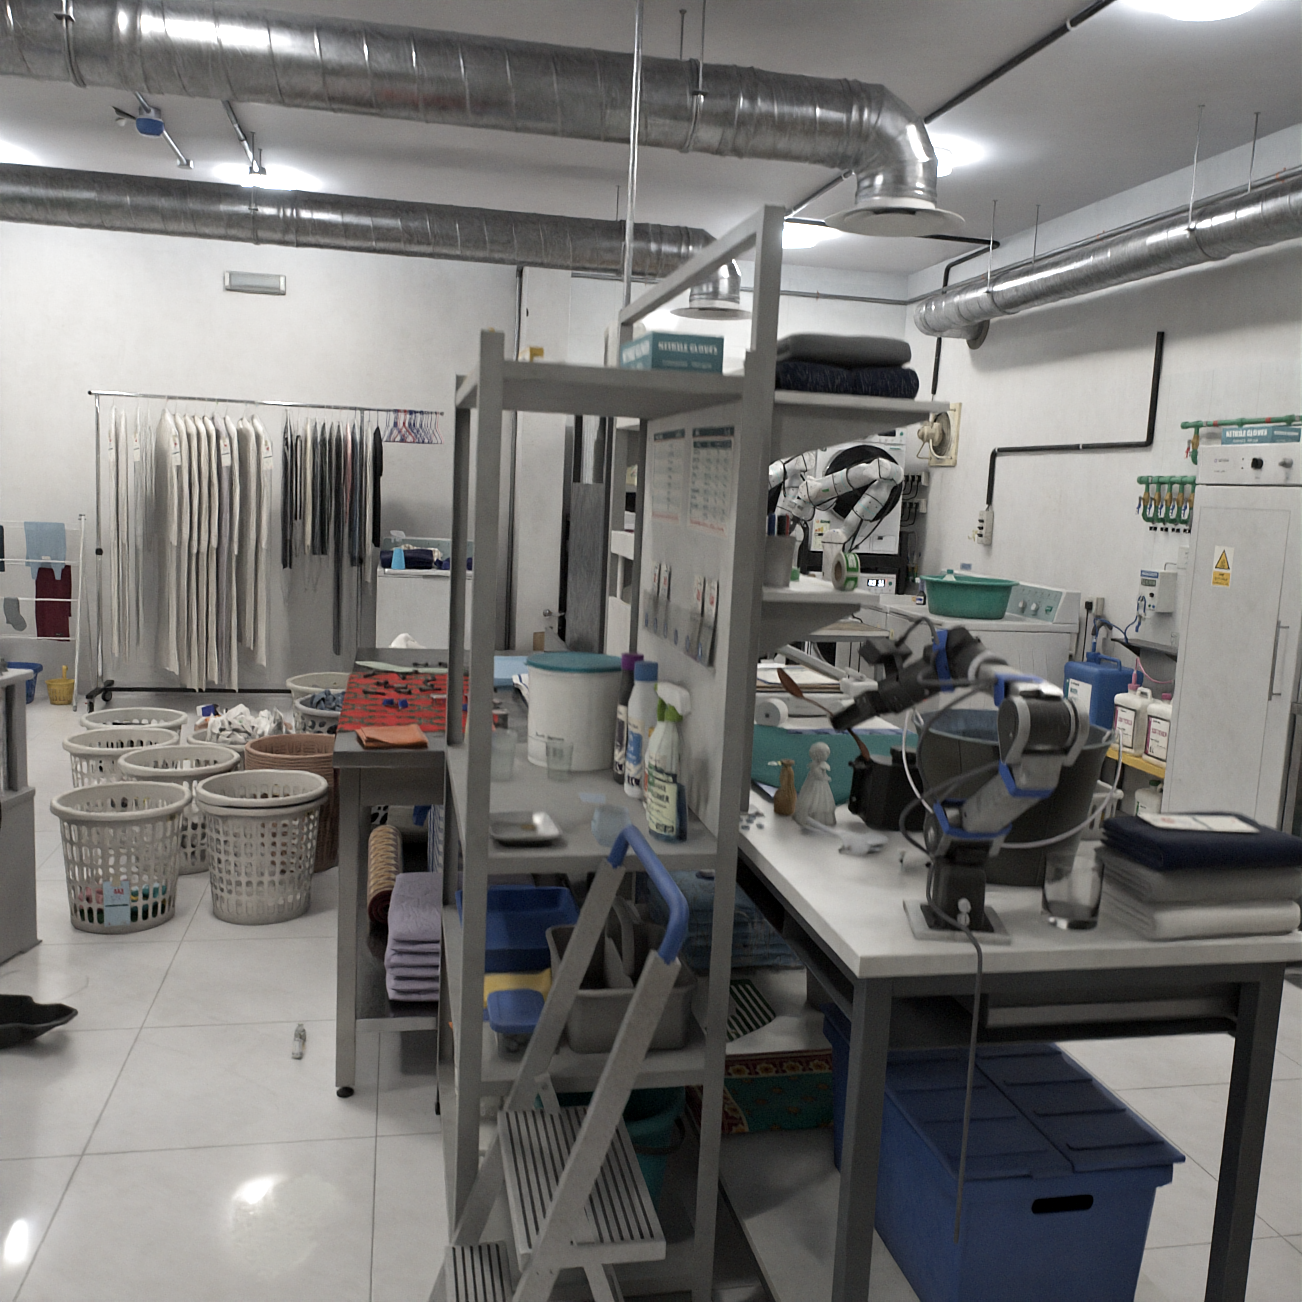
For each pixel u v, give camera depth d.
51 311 7.353
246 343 7.604
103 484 7.547
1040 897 1.871
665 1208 2.306
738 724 1.992
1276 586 3.961
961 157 5.474
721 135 3.801
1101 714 5.388
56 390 7.419
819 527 7.808
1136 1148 1.864
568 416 8.068
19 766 3.591
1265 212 4.299
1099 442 6.082
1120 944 1.685
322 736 4.710
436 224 5.879
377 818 4.987
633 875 2.875
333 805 4.478
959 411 7.587
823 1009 2.318
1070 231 6.387
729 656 1.973
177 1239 2.332
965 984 1.658
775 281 2.146
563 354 7.601
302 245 5.857
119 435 7.527
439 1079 2.758
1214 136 4.990
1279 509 3.955
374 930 3.435
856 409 2.228
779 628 2.256
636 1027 1.578
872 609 6.464
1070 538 6.326
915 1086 2.019
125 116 5.416
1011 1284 1.850
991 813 1.575
